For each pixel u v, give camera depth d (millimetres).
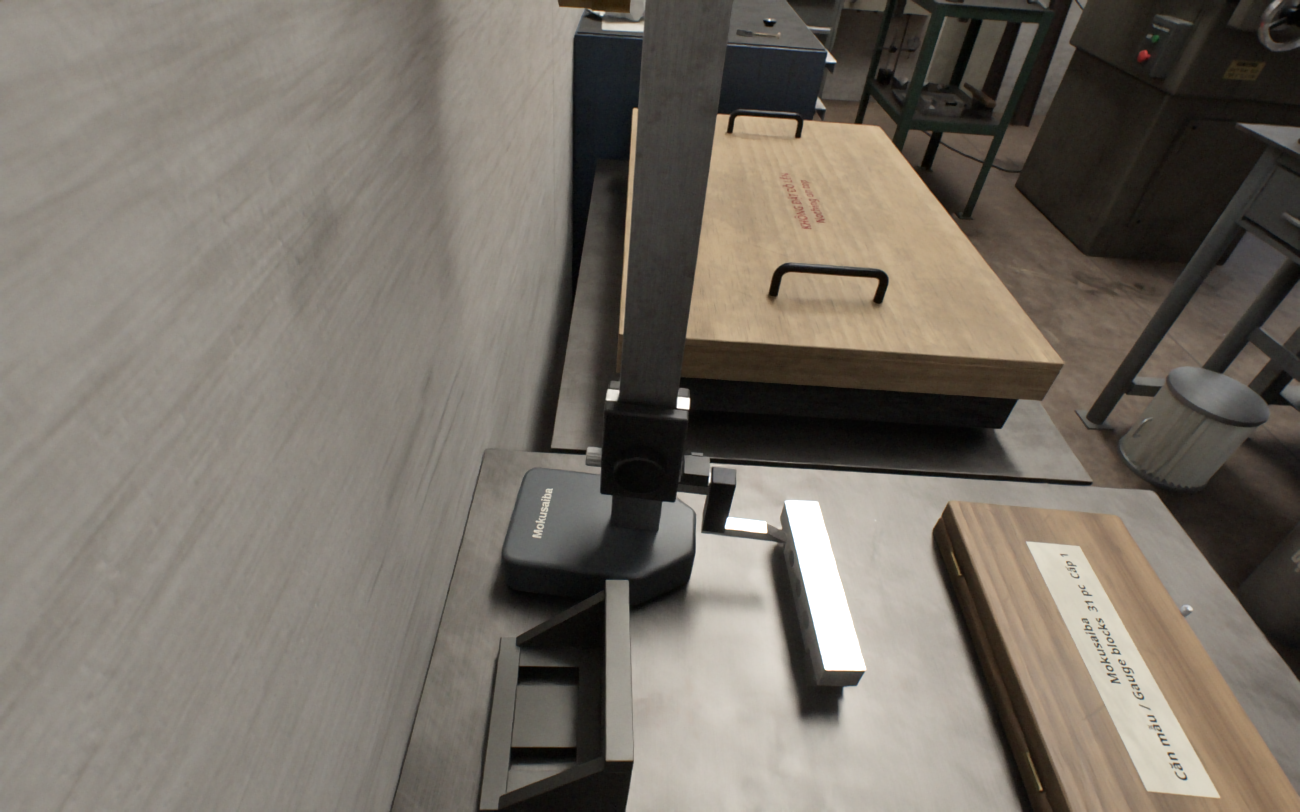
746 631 456
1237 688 442
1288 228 1395
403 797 367
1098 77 2772
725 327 633
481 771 379
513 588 467
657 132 296
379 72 287
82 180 134
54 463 132
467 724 399
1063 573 463
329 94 241
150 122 152
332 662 277
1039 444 691
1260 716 428
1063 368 2162
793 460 654
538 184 823
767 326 638
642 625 455
